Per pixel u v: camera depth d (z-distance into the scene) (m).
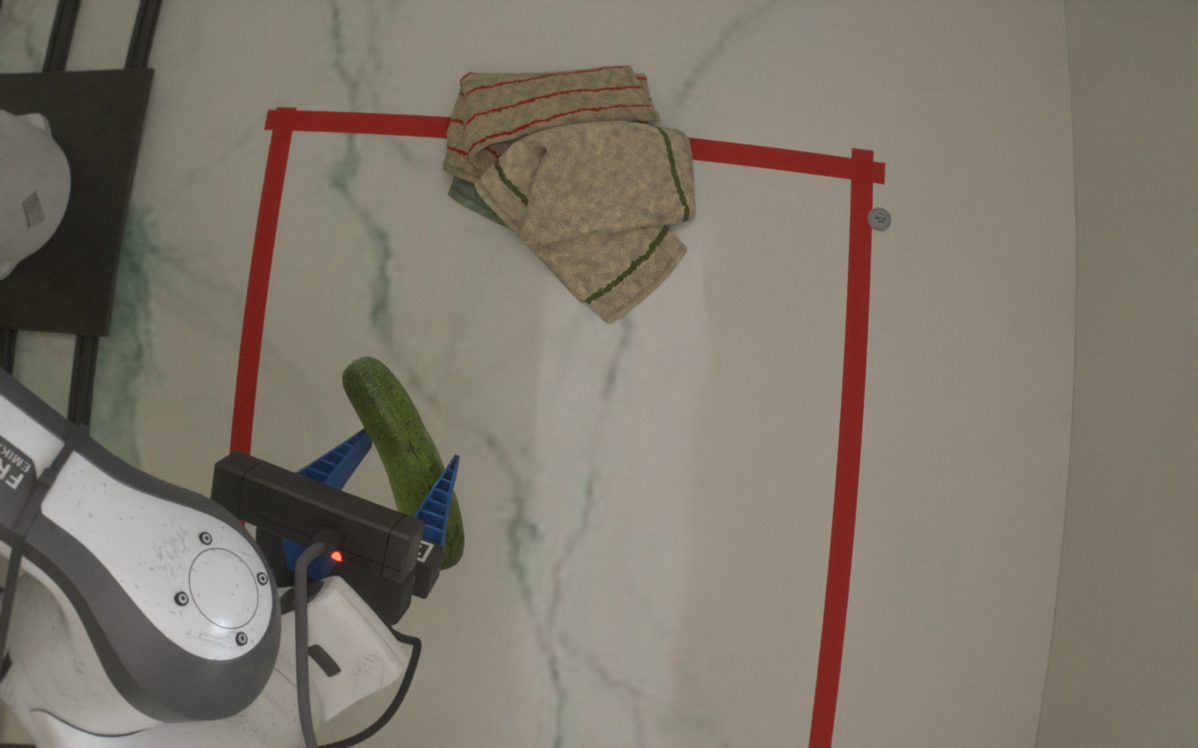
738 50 0.955
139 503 0.364
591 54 0.954
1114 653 0.777
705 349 0.935
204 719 0.366
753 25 0.957
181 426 0.929
